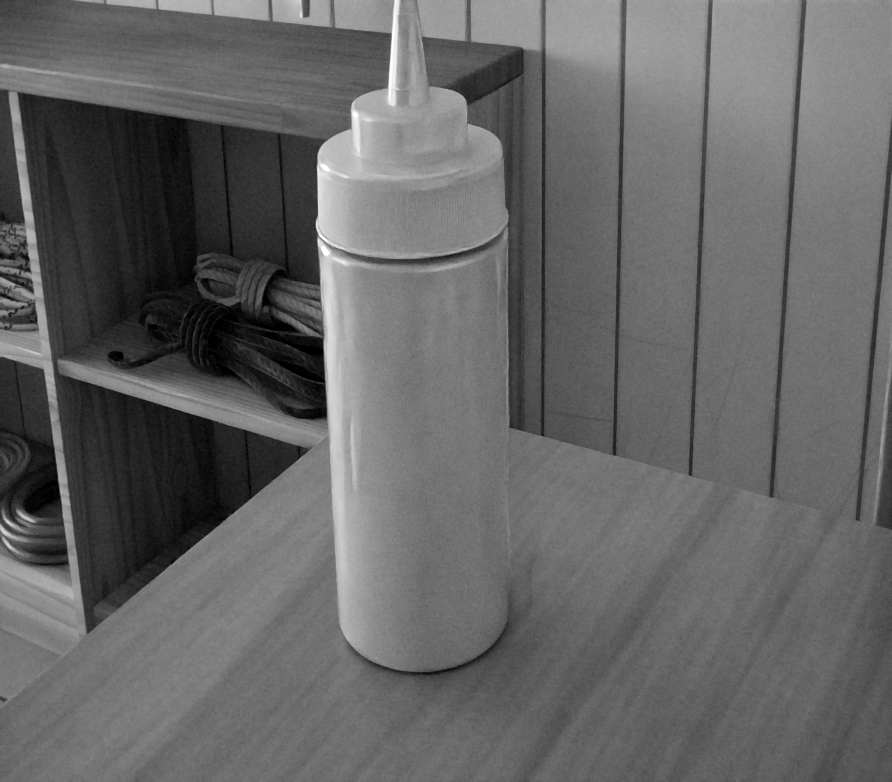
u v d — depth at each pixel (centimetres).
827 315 154.3
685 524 56.0
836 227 150.7
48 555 204.2
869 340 152.5
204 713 46.2
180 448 207.9
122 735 45.4
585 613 50.7
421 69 43.5
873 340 152.4
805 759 43.3
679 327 165.0
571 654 48.5
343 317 44.1
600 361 172.6
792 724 44.8
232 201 198.9
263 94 147.2
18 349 185.0
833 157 148.5
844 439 157.7
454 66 156.3
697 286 162.2
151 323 177.1
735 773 42.8
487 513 46.6
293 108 142.7
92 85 157.9
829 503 161.1
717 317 161.8
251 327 171.5
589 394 175.0
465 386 44.4
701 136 156.2
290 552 55.1
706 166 156.9
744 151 153.8
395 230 42.2
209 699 46.9
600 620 50.3
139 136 189.5
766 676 47.1
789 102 149.3
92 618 195.0
